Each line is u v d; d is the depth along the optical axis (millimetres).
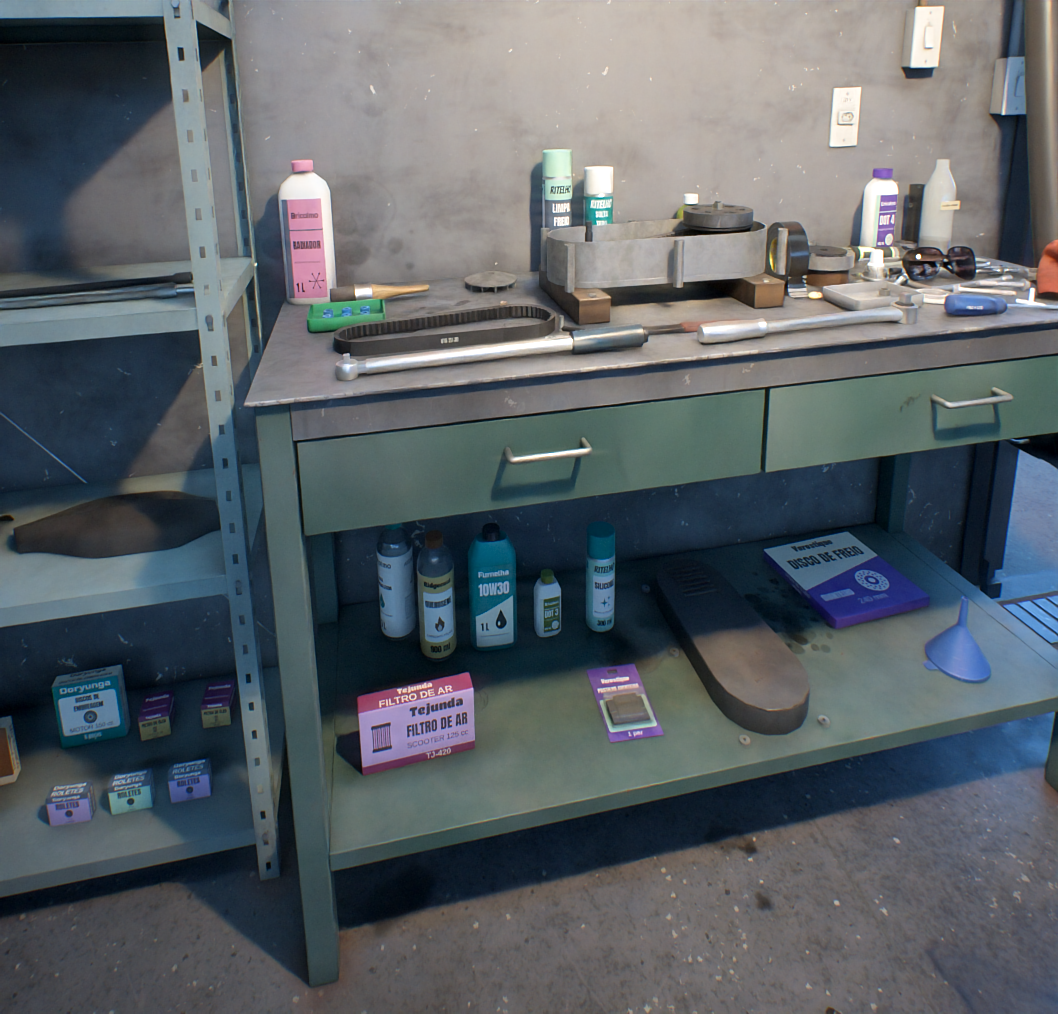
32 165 1367
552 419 1033
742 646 1425
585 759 1254
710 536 1832
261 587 1627
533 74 1512
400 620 1532
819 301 1294
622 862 1325
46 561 1241
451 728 1262
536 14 1488
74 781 1398
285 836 1394
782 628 1544
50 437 1473
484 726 1328
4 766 1390
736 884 1282
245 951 1206
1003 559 1955
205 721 1506
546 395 1020
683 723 1319
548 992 1136
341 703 1390
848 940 1191
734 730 1301
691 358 1042
